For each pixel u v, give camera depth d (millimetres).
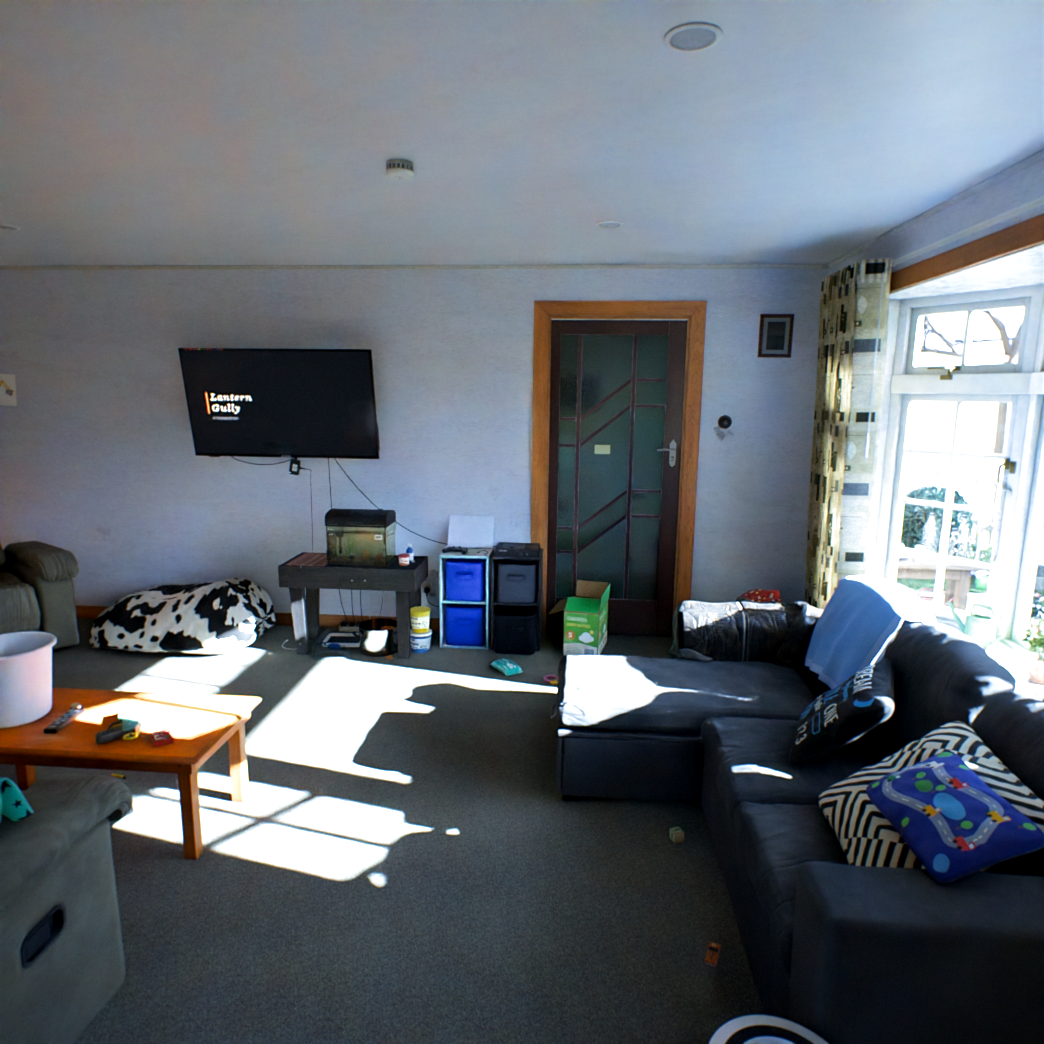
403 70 1770
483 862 2466
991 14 1480
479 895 2304
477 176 2625
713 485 4551
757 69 1741
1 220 3402
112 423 4797
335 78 1819
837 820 1896
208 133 2219
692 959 2052
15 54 1709
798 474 4497
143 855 2482
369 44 1640
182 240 3807
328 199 2963
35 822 1633
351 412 4516
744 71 1753
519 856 2500
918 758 1868
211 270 4570
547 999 1911
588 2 1453
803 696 2833
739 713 2719
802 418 4437
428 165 2505
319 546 4830
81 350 4728
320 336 4587
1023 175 2402
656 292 4378
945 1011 1367
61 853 1635
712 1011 1879
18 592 4137
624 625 4769
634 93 1888
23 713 2543
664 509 4615
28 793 1743
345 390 4470
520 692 3877
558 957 2054
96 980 1797
